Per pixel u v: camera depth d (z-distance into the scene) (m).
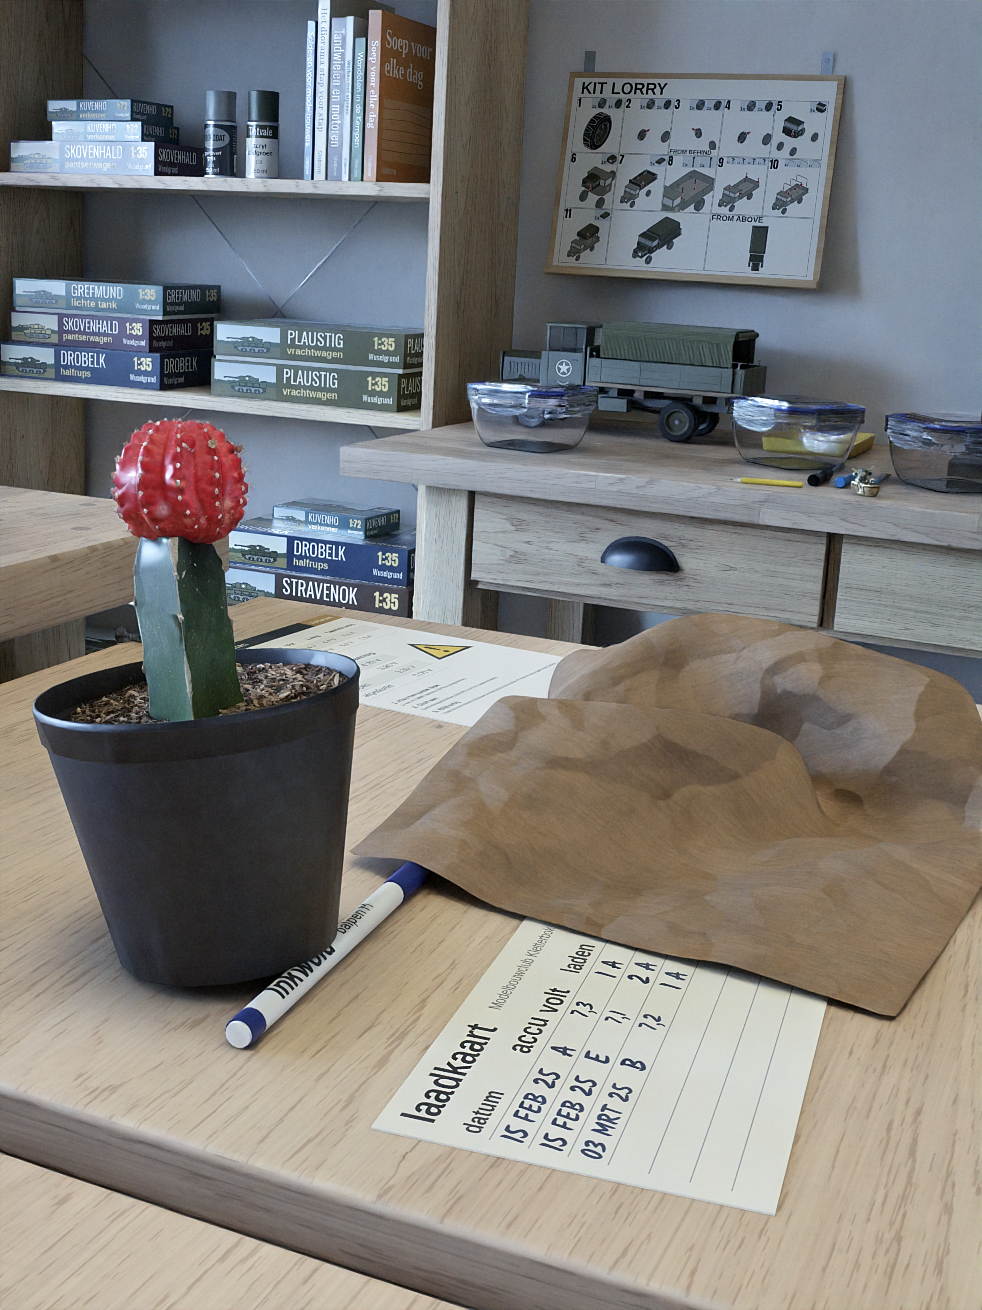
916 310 2.373
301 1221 0.387
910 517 1.805
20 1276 0.342
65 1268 0.346
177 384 2.657
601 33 2.476
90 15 2.839
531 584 2.075
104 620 3.109
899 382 2.405
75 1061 0.434
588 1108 0.423
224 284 2.843
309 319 2.789
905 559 1.873
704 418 2.398
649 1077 0.440
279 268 2.792
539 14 2.509
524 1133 0.409
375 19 2.323
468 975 0.499
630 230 2.469
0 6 2.629
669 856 0.597
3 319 2.757
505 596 2.748
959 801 0.632
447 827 0.577
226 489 0.468
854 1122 0.423
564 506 2.033
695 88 2.421
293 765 0.455
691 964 0.513
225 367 2.553
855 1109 0.429
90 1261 0.349
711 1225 0.374
